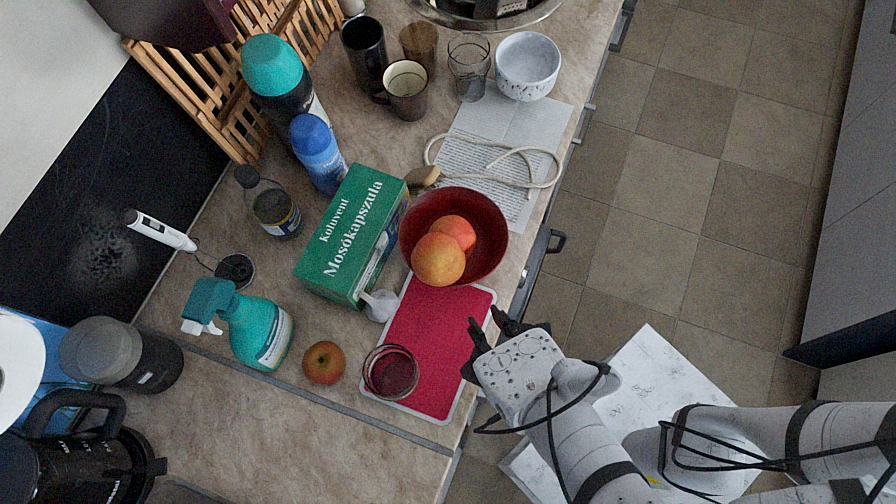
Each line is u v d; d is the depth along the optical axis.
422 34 1.152
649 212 2.014
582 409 0.554
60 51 0.670
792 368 1.815
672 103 2.173
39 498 0.664
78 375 0.873
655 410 1.023
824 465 0.512
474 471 1.719
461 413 0.889
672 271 1.935
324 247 0.877
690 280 1.923
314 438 0.879
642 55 2.254
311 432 0.882
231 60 0.895
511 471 1.049
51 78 0.671
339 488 0.853
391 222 0.926
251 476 0.861
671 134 2.125
